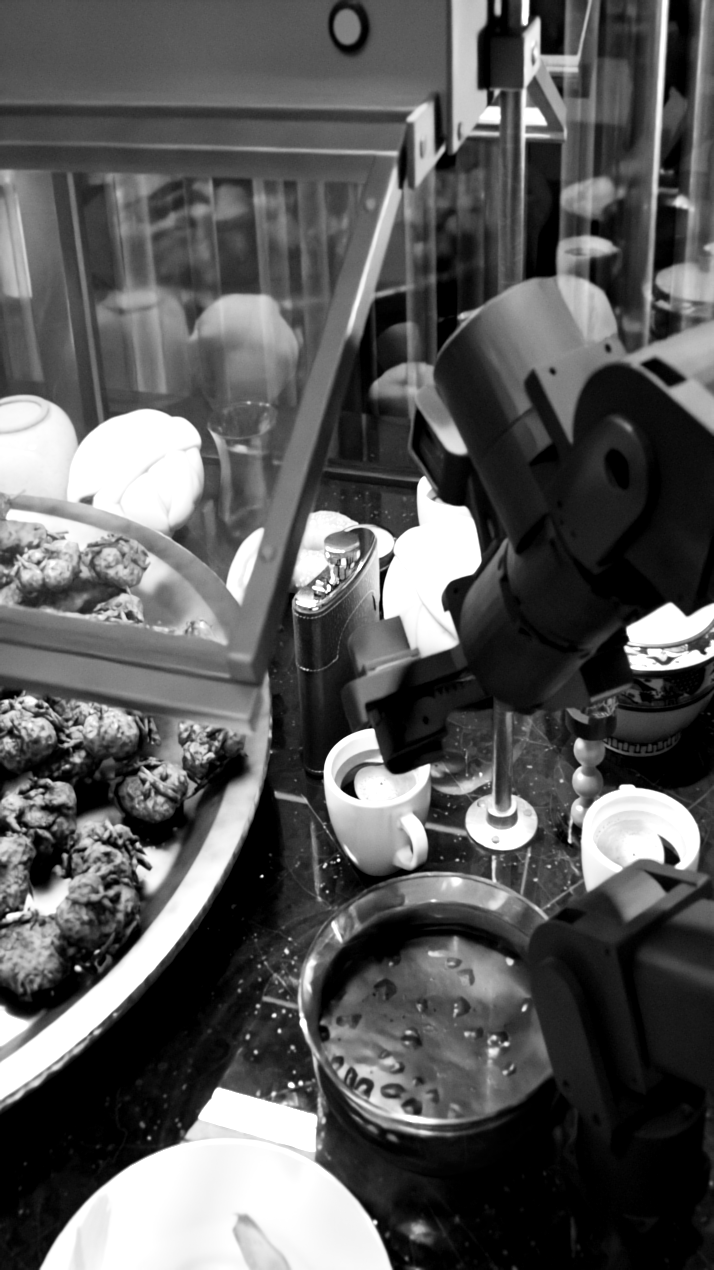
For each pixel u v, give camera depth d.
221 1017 0.717
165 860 0.749
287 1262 0.540
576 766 0.862
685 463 0.422
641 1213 0.594
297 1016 0.715
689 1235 0.599
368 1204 0.623
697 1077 0.516
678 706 0.820
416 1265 0.597
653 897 0.571
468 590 0.597
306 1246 0.594
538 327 0.506
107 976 0.663
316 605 0.810
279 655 0.982
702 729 0.883
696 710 0.833
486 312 0.509
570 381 0.492
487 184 1.265
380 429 1.265
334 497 1.166
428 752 0.593
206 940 0.763
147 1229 0.605
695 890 0.553
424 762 0.591
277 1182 0.617
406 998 0.688
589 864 0.718
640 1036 0.553
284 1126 0.660
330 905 0.778
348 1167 0.639
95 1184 0.640
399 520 1.127
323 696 0.840
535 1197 0.620
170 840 0.762
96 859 0.709
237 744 0.773
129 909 0.681
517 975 0.695
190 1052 0.700
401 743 0.576
